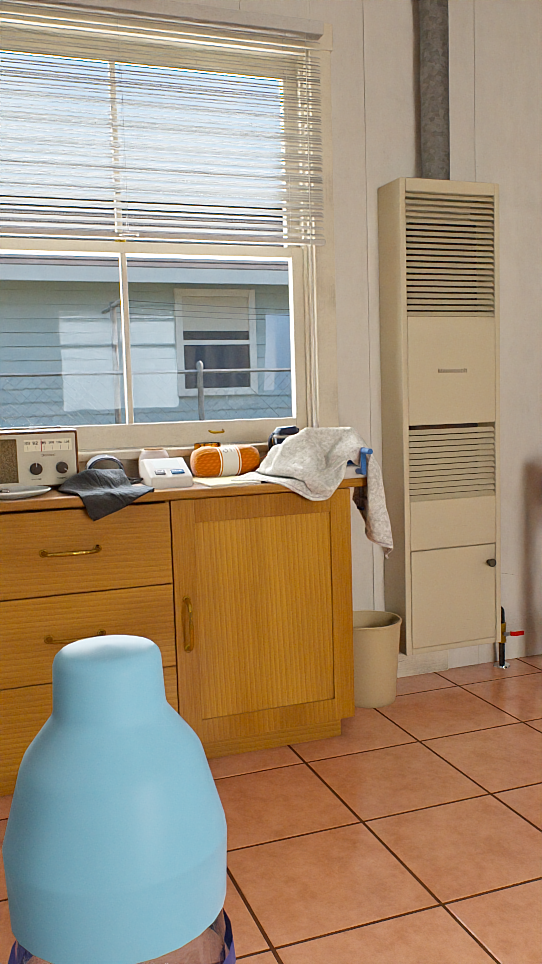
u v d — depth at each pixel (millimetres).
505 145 2891
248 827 1927
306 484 2231
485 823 1914
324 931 1546
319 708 2332
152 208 2457
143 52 2528
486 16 2827
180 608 2173
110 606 2111
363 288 2754
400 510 2727
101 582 2098
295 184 2722
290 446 2312
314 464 2257
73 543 2067
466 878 1701
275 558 2260
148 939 235
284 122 2693
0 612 2021
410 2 2730
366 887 1680
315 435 2313
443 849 1811
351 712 2366
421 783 2118
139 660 248
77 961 234
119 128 2405
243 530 2223
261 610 2258
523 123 2908
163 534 2142
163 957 1488
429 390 2698
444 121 2691
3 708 2042
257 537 2237
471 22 2810
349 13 2662
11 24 2361
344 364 2753
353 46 2676
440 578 2767
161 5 2395
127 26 2420
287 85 2687
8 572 2020
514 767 2192
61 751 243
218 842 254
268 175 2561
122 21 2412
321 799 2050
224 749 2308
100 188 2392
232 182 2528
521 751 2287
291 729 2372
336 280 2720
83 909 231
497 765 2206
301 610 2298
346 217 2714
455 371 2725
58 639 2073
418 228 2641
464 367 2735
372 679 2610
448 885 1679
